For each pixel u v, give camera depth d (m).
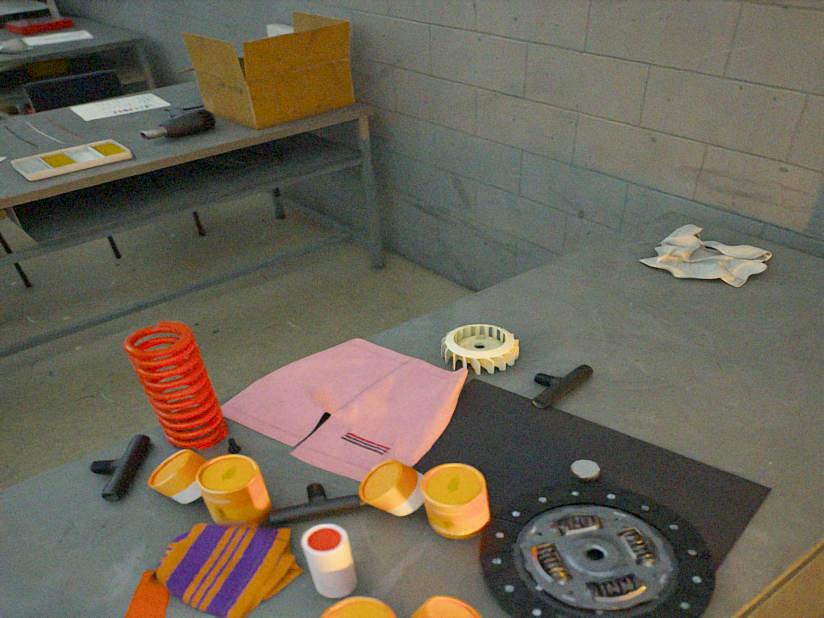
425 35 2.434
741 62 1.716
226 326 2.868
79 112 2.758
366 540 1.033
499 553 0.985
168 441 1.220
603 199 2.246
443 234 2.961
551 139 2.272
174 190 2.553
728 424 1.202
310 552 0.882
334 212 3.524
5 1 4.506
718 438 1.176
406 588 0.964
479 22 2.234
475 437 1.194
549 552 0.977
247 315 2.929
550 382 1.281
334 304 2.972
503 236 2.690
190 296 3.068
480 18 2.223
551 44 2.083
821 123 1.657
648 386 1.291
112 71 3.303
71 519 1.086
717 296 1.526
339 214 3.498
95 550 1.036
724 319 1.455
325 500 1.068
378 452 1.170
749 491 1.076
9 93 3.657
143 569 1.006
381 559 1.005
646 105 1.962
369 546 1.024
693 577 0.944
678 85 1.864
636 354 1.370
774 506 1.055
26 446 2.334
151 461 1.182
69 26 4.070
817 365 1.322
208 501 1.020
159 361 1.056
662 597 0.924
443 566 0.991
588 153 2.194
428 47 2.454
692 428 1.197
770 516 1.041
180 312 2.967
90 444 2.331
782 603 1.766
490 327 1.463
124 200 2.497
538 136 2.304
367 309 2.932
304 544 0.891
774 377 1.298
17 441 2.356
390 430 1.217
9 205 2.125
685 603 0.914
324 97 2.618
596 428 1.201
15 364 2.710
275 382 1.338
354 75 2.834
